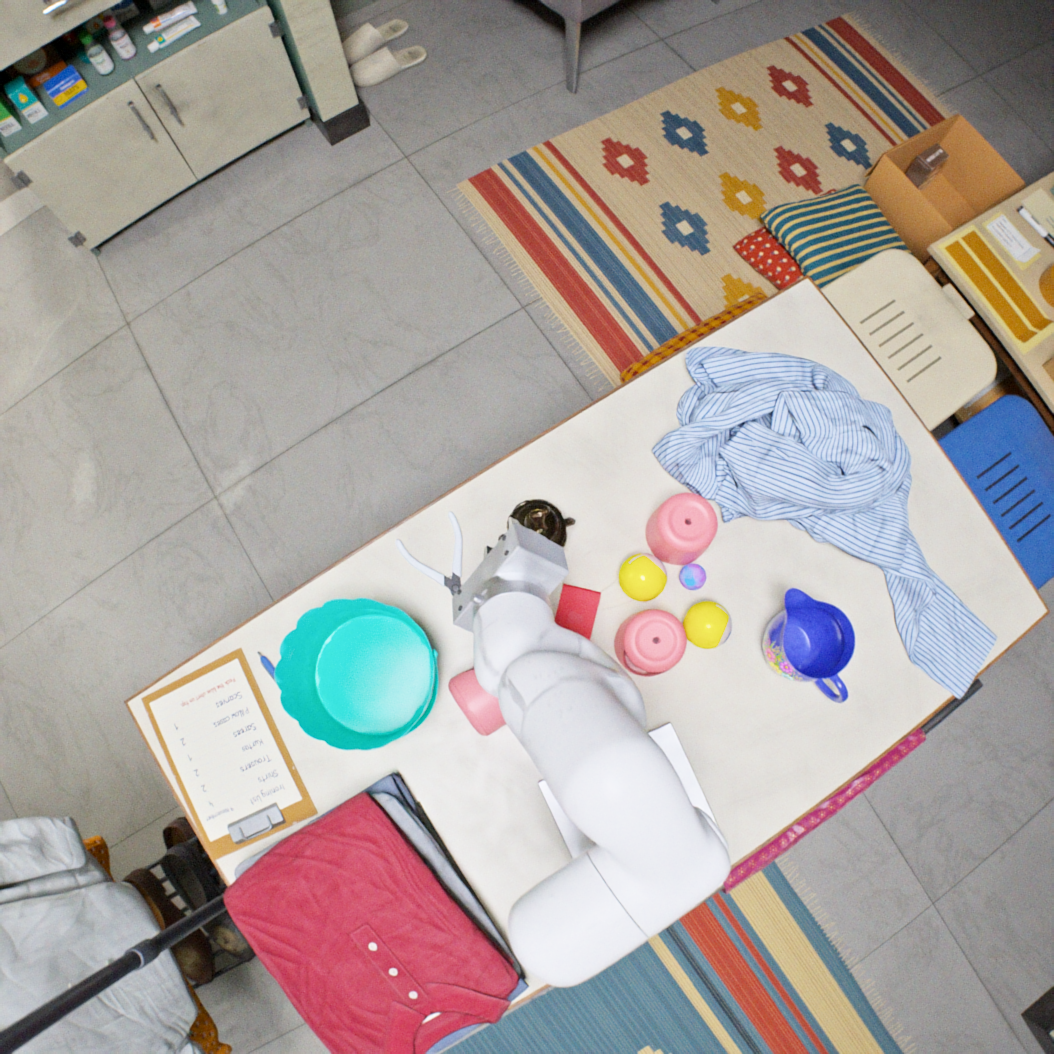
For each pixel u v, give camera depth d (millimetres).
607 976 1601
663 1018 1578
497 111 2039
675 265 1929
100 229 1868
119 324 1923
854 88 2059
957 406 1313
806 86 2057
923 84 2073
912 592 1006
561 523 984
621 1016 1581
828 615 955
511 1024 1580
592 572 1034
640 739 492
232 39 1591
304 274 1940
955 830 1653
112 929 932
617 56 2081
